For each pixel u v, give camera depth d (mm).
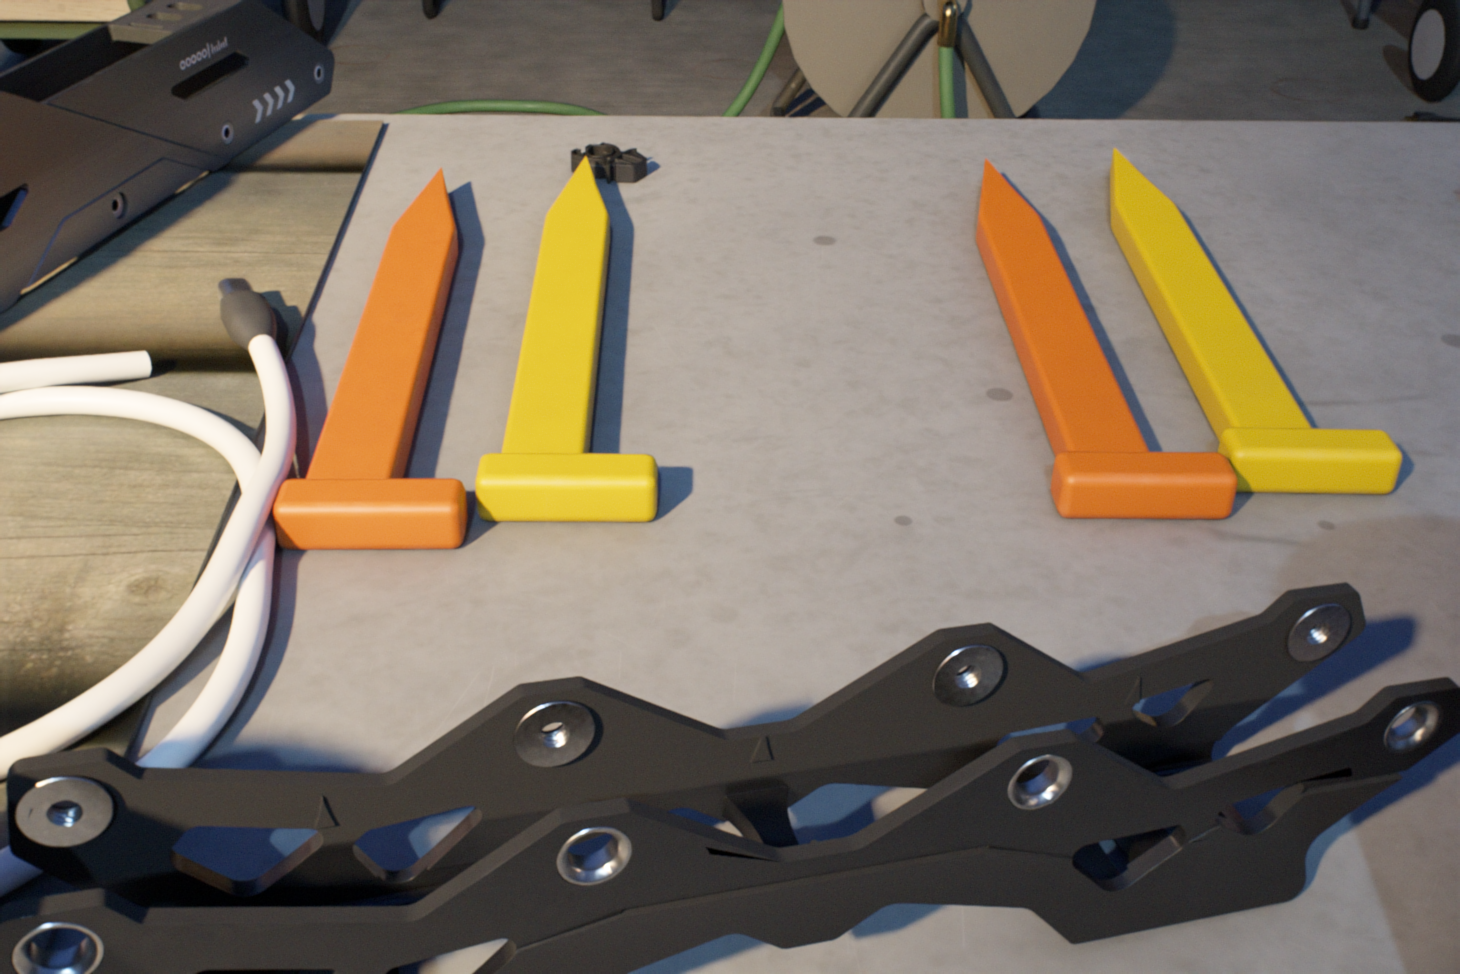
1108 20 3366
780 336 503
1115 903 293
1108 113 2878
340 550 399
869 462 440
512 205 585
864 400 470
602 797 284
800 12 2218
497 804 277
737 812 291
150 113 555
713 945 296
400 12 3295
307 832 318
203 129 588
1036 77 2282
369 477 406
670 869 254
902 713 296
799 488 428
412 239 529
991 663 294
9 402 439
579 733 272
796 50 2246
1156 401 473
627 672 362
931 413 464
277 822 264
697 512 417
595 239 532
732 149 638
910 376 483
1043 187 612
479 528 409
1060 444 436
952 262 552
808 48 2245
